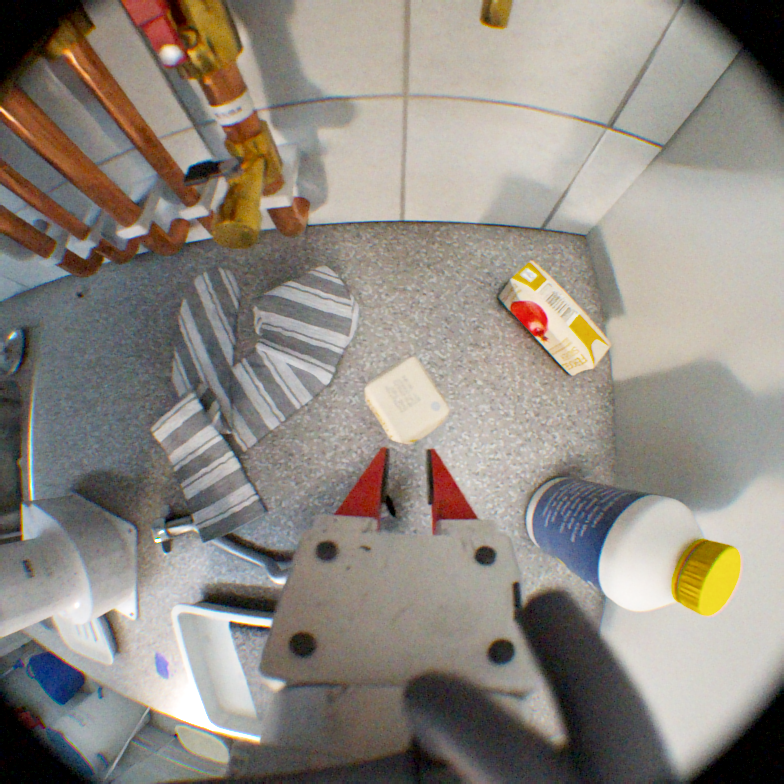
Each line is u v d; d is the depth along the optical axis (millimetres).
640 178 204
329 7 97
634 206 223
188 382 297
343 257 314
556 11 86
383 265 312
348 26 111
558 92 145
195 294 310
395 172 244
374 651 59
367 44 124
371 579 78
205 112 158
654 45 82
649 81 110
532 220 299
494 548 86
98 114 123
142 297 315
